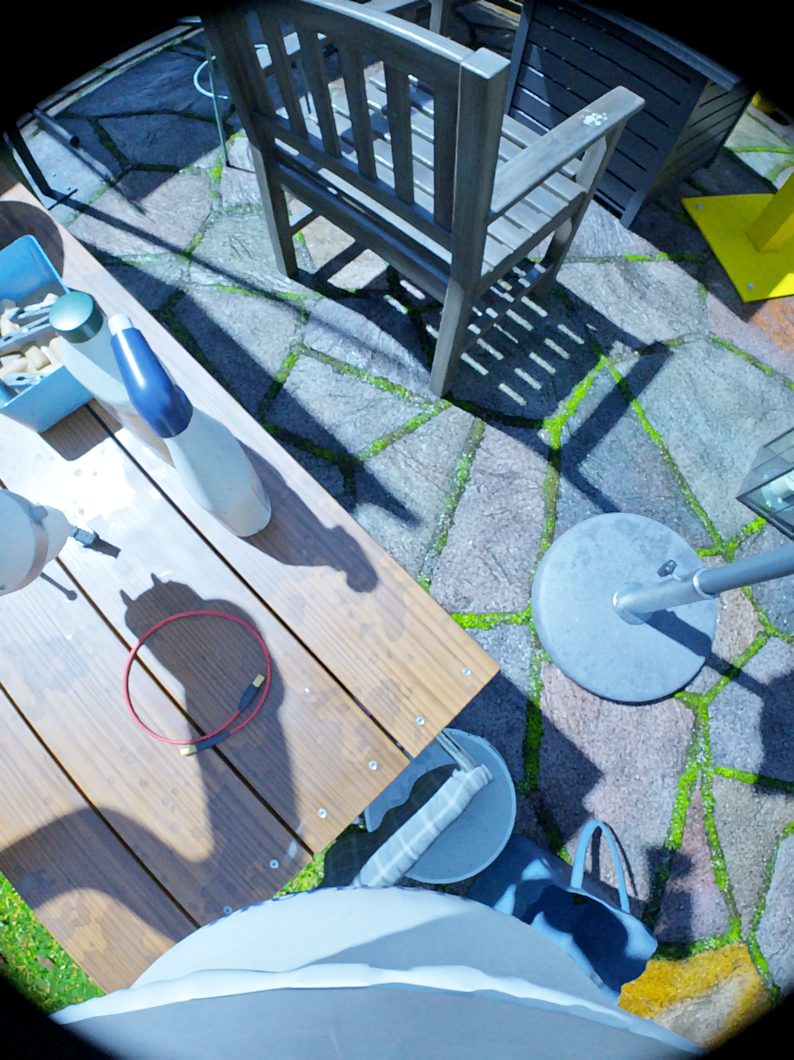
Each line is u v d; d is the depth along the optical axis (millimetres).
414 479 1368
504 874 1039
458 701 487
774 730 1270
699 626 1257
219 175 1576
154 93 1678
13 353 532
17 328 522
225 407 542
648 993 1104
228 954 56
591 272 1562
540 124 1549
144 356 298
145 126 1628
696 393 1485
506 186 836
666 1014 1091
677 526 1382
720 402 1484
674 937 1141
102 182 1556
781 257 1631
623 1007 1095
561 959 63
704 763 1240
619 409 1453
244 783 462
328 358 1434
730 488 1420
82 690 469
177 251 1496
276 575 505
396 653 494
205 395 544
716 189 1705
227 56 819
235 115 1652
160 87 1688
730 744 1255
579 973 62
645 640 1238
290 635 493
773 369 1527
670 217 1648
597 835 1192
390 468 1371
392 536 1328
